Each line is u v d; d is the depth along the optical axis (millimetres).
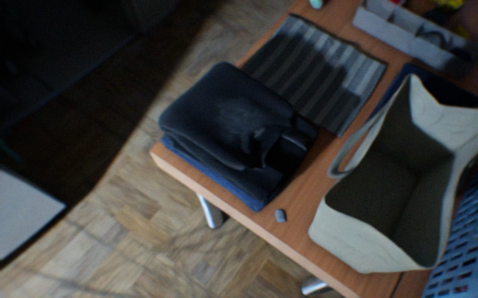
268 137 813
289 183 877
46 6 1999
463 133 753
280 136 840
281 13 2224
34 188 1259
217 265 1525
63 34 1942
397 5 1131
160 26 2057
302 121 847
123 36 1992
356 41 1113
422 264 580
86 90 1817
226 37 2087
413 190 906
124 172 1656
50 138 1684
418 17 1188
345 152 742
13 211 1249
